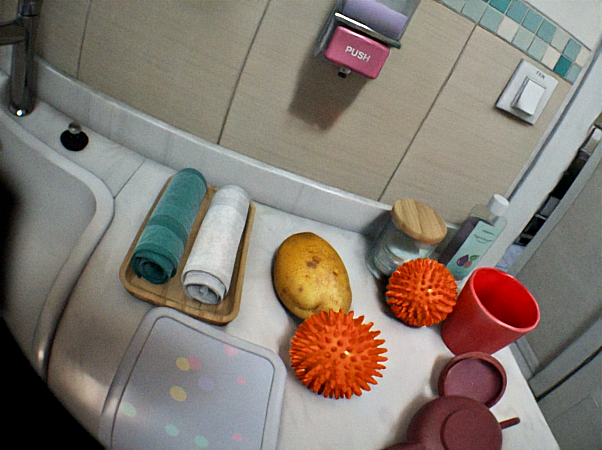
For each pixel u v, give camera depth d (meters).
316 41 0.411
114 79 0.362
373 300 0.393
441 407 0.232
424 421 0.216
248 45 0.394
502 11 0.445
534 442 0.243
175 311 0.194
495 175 0.544
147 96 0.383
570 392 1.006
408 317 0.345
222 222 0.316
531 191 0.572
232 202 0.352
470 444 0.196
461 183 0.535
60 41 0.318
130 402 0.102
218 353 0.186
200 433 0.116
